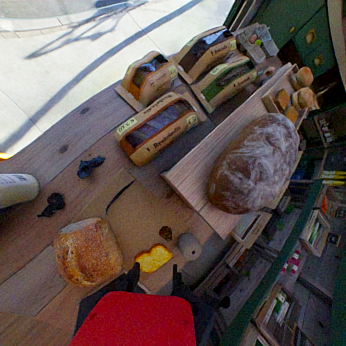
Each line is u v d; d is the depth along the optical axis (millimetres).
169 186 383
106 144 327
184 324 70
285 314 724
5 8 812
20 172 249
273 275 782
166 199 378
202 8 1444
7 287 237
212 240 1356
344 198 1215
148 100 327
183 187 197
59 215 279
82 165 299
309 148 1913
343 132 1406
